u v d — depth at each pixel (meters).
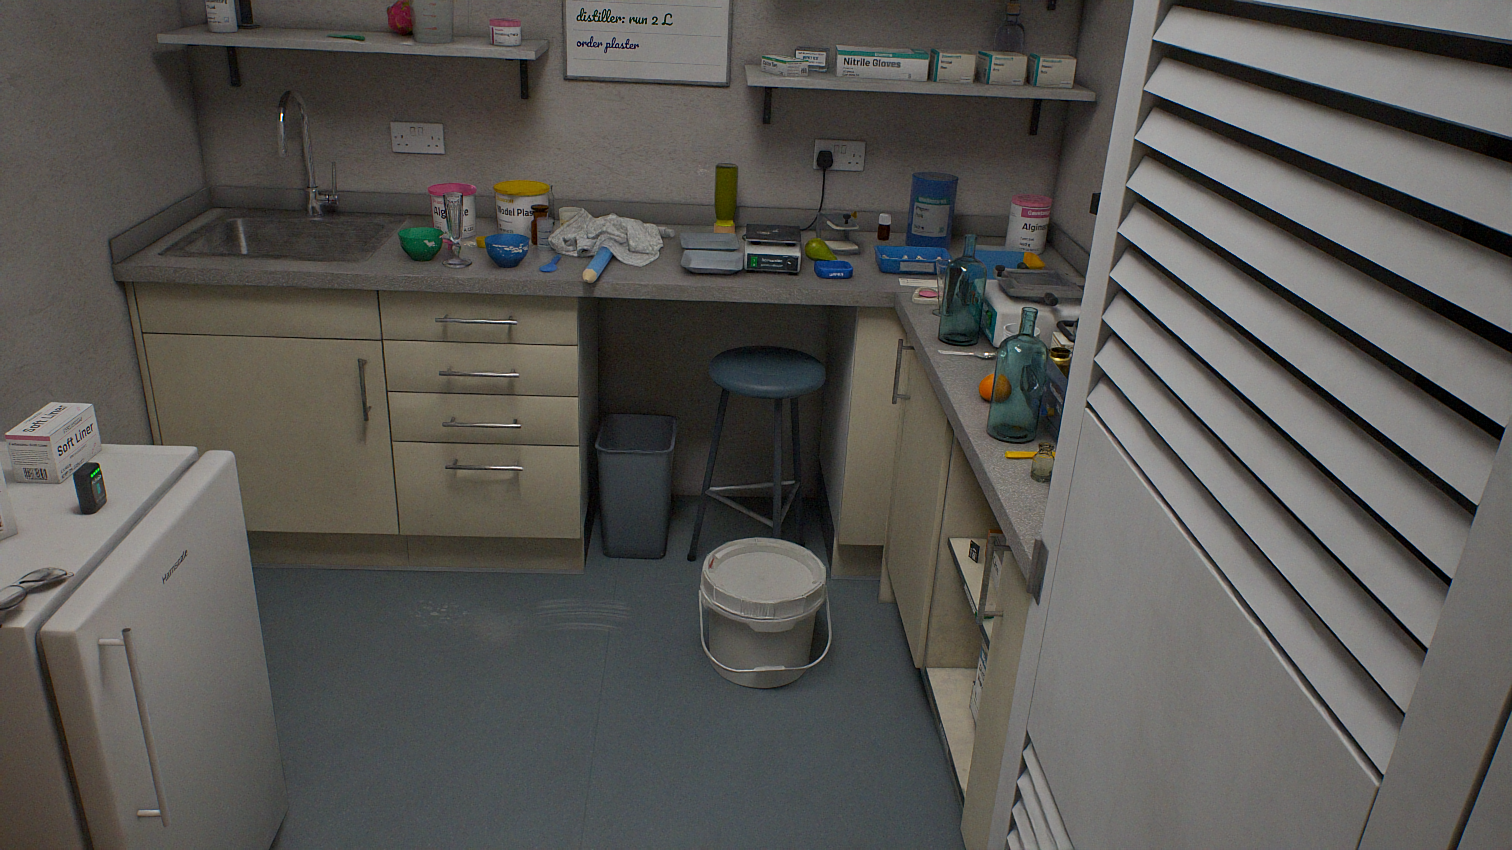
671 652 2.908
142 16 2.830
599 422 3.583
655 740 2.595
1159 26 0.981
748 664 2.757
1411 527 0.617
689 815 2.384
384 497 3.036
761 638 2.717
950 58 2.959
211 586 1.883
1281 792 0.738
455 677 2.771
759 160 3.265
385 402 2.925
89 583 1.567
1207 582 0.851
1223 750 0.819
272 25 3.065
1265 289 0.801
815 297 2.812
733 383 2.917
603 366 3.506
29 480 1.810
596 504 3.595
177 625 1.761
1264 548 0.771
